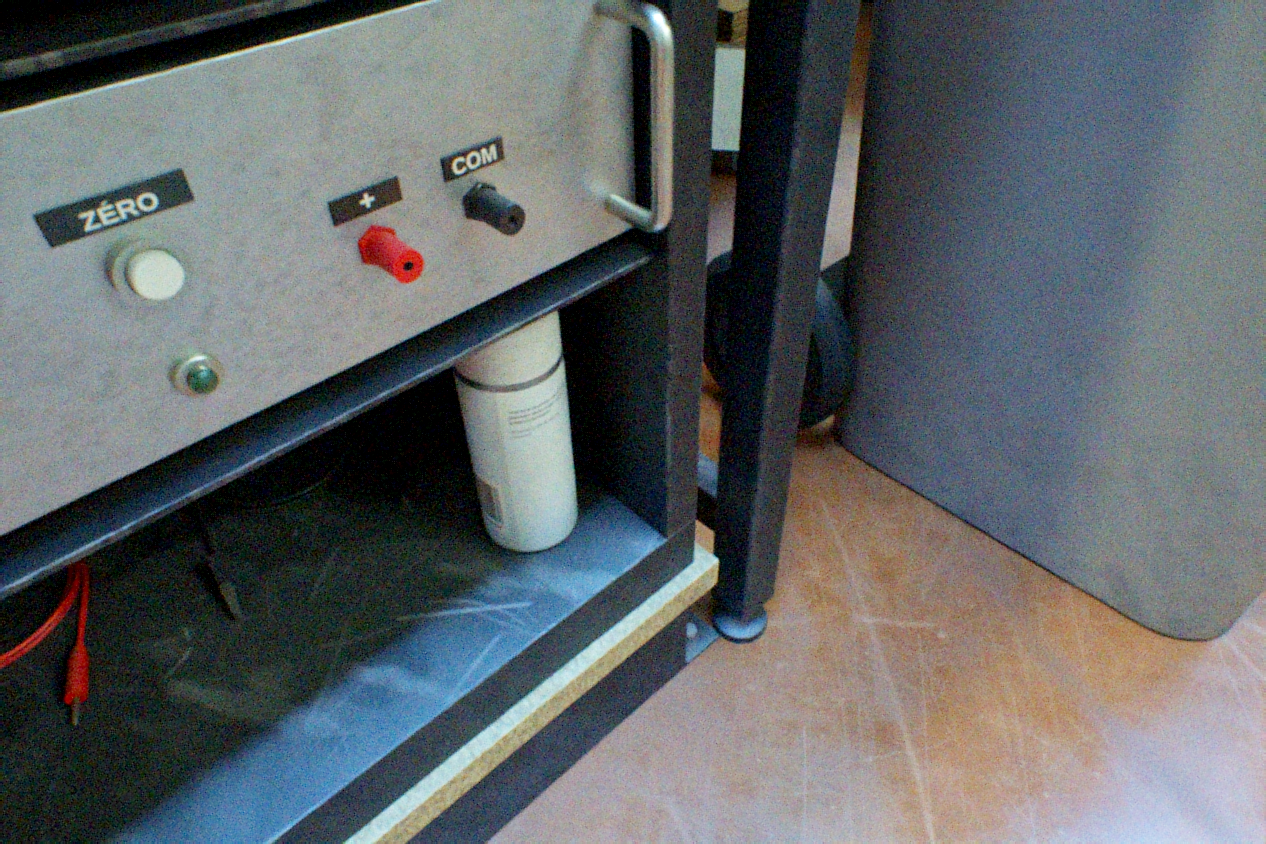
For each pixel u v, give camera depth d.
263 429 0.359
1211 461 0.621
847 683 0.711
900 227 0.712
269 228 0.314
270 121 0.296
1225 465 0.615
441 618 0.553
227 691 0.520
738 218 0.496
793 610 0.765
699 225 0.451
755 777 0.656
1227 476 0.618
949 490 0.825
